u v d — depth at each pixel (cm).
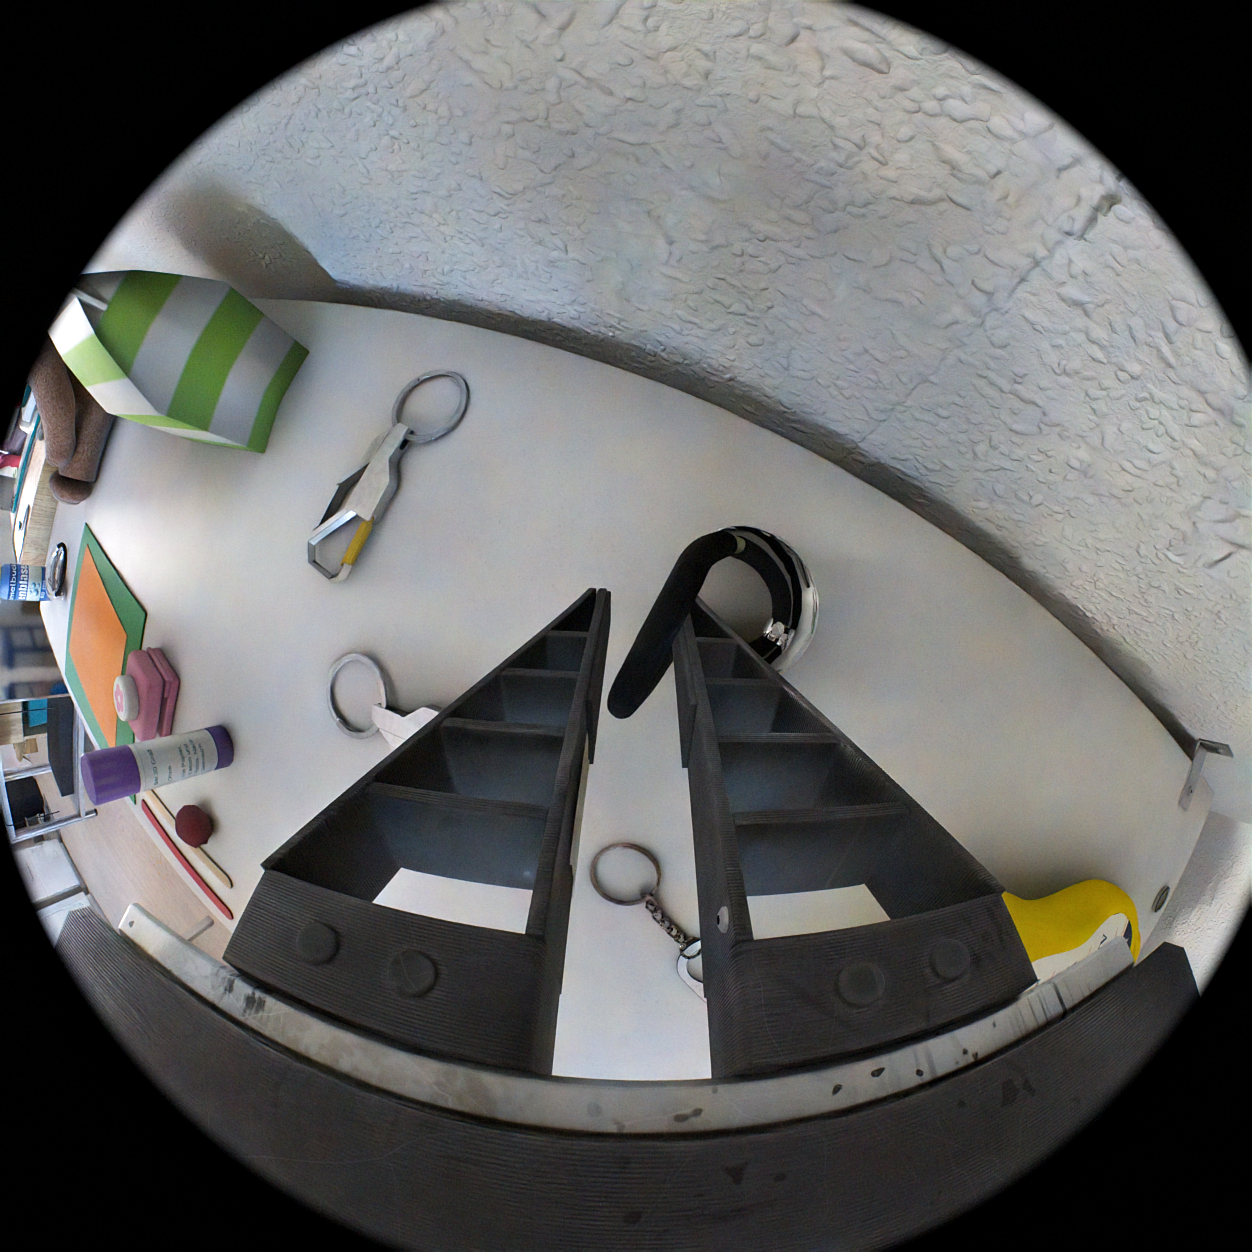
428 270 14.4
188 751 13.4
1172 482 5.8
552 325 16.7
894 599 14.9
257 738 16.3
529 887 5.4
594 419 15.4
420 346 15.7
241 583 16.3
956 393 9.8
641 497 15.3
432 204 9.8
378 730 15.5
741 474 15.1
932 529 14.7
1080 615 15.5
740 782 6.3
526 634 15.5
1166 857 13.6
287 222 10.6
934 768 14.8
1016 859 14.5
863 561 14.9
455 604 15.6
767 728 7.6
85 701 17.5
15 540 15.7
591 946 15.5
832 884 5.4
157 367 8.2
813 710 6.6
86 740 106.8
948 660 14.7
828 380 12.8
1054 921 10.7
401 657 15.8
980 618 14.7
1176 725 15.2
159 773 11.3
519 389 15.5
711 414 15.1
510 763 6.2
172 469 16.7
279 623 16.1
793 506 15.0
